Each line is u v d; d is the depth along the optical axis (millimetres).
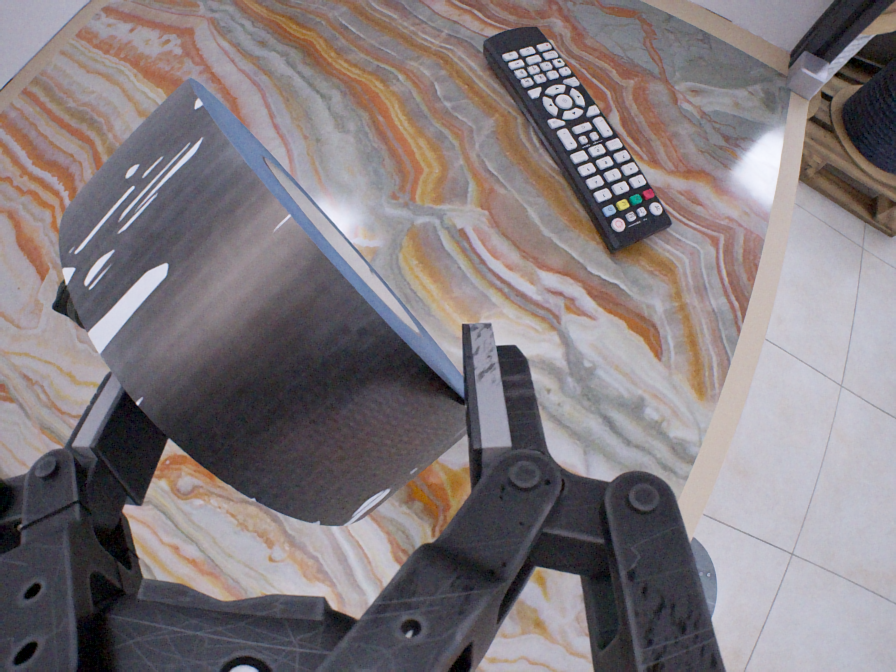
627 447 279
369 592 260
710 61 360
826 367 1007
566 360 294
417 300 305
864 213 1098
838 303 1050
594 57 357
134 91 363
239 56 366
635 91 348
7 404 291
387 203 323
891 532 895
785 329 1035
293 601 61
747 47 368
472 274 309
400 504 274
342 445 104
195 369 88
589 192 306
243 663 53
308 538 269
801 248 1090
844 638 839
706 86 351
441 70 354
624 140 335
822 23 315
